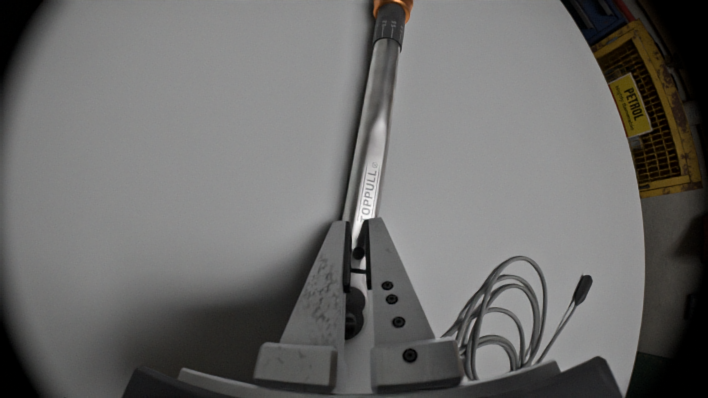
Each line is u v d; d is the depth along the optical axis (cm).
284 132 11.1
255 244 10.1
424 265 11.8
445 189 12.8
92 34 8.7
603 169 20.4
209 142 10.2
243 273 9.8
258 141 10.8
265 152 10.8
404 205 12.0
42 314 6.0
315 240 10.7
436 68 14.2
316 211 10.9
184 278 9.0
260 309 9.7
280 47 11.8
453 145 13.4
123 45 9.3
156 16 10.1
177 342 8.4
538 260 14.2
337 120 11.9
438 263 12.0
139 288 8.3
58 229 7.2
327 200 11.1
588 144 19.7
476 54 15.8
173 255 9.0
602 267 17.5
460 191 13.1
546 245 14.7
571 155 17.7
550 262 14.6
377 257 7.6
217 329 9.0
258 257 10.0
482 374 11.8
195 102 10.2
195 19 10.8
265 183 10.6
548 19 24.3
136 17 9.7
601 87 26.7
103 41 8.9
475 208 13.2
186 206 9.5
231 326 9.2
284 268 10.2
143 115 9.4
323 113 11.7
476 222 13.0
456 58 15.0
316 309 6.1
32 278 6.1
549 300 14.2
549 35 22.5
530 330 13.3
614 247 19.2
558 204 15.8
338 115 11.9
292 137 11.2
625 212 21.9
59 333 6.2
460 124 13.9
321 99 11.8
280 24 12.0
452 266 12.2
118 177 8.7
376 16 12.7
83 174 8.1
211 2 11.2
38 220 6.8
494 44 17.0
